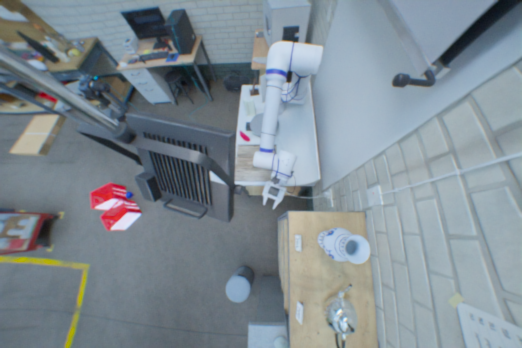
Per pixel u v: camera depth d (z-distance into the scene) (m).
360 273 0.621
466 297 0.287
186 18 1.582
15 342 1.470
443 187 0.356
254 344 0.798
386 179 0.570
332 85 1.062
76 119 1.816
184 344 1.488
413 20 0.305
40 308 1.562
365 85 0.670
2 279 1.661
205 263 1.745
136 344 1.474
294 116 1.412
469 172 0.297
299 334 0.557
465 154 0.305
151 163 0.409
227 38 1.964
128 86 2.440
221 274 1.709
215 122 2.331
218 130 0.335
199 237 1.833
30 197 2.001
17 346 1.460
